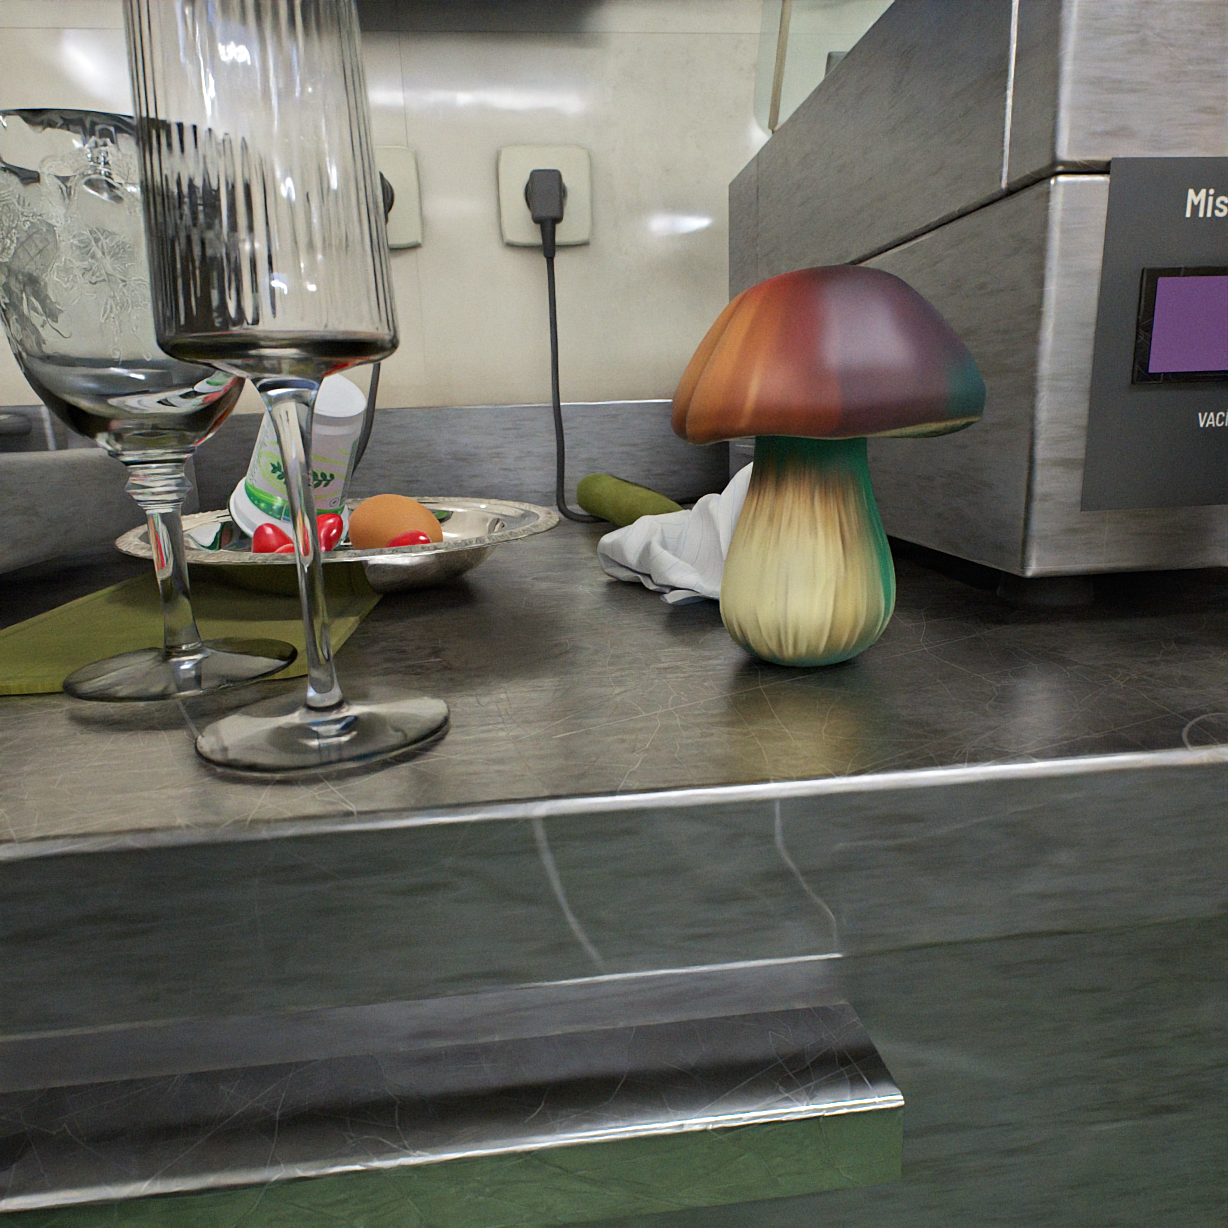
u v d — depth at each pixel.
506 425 0.837
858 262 0.463
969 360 0.254
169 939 0.195
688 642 0.330
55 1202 0.182
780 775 0.207
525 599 0.419
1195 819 0.217
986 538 0.347
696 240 0.843
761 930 0.211
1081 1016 0.242
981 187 0.335
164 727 0.256
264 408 0.834
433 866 0.198
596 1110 0.199
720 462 0.868
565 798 0.200
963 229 0.350
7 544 0.419
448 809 0.197
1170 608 0.356
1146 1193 0.259
